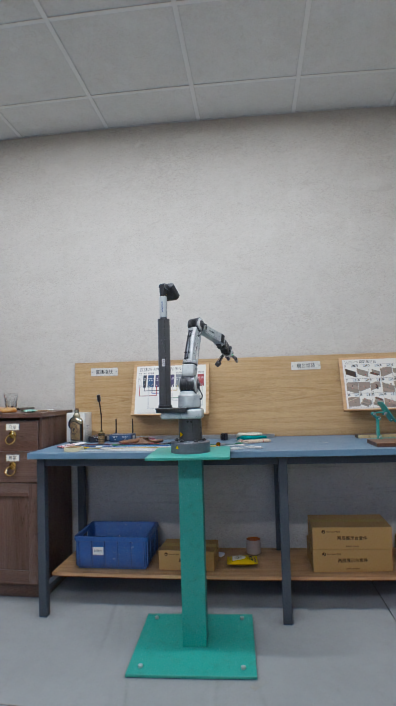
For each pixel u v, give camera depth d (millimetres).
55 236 3010
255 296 2836
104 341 2918
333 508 2690
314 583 2540
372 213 2797
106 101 2736
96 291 2950
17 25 2110
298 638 1973
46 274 2996
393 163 2806
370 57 2399
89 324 2938
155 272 2917
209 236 2897
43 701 1584
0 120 2881
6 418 2697
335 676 1690
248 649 1876
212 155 2936
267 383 2770
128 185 2982
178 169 2953
